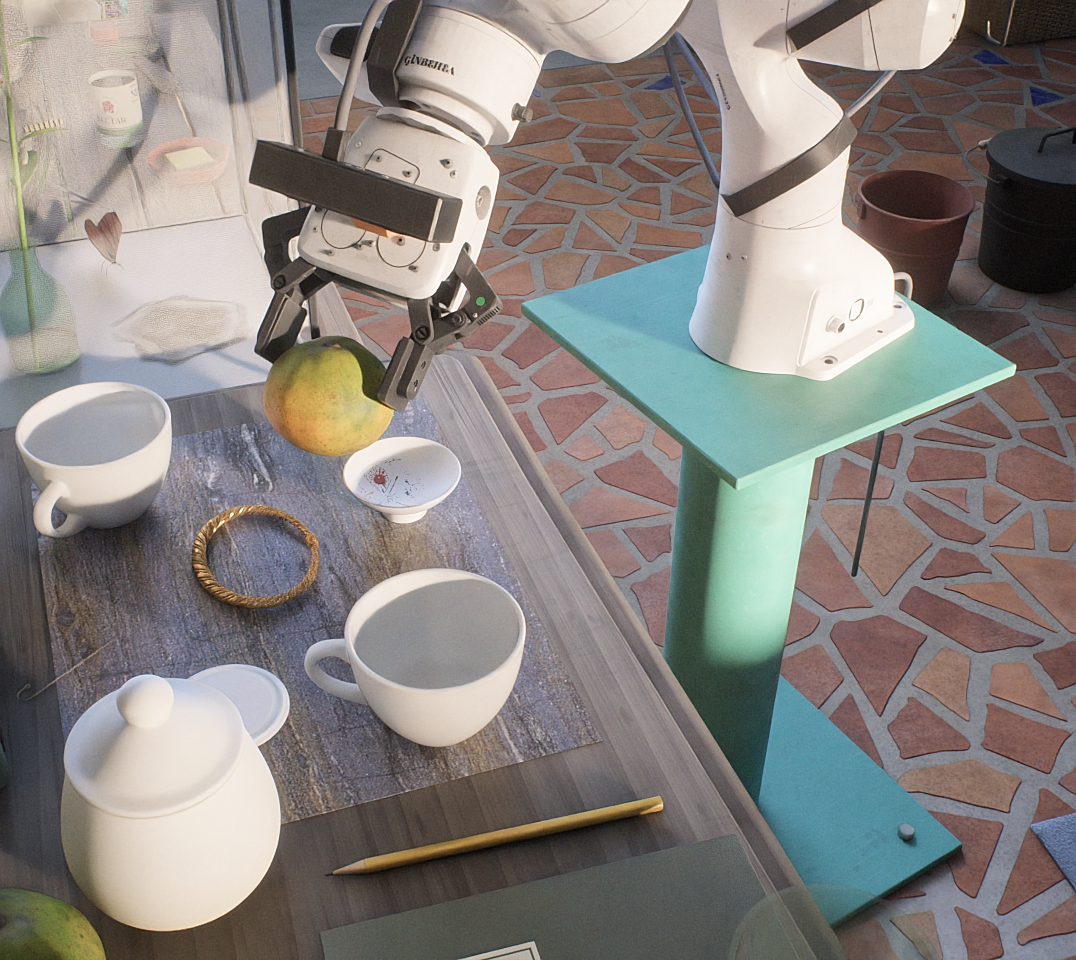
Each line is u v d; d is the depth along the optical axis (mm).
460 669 810
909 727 1929
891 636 2068
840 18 1130
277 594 873
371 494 923
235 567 892
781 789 1826
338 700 804
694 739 796
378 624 791
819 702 1963
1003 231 2806
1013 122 3509
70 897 699
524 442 1016
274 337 879
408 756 773
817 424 1271
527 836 727
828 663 2023
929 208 2829
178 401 1034
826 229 1276
